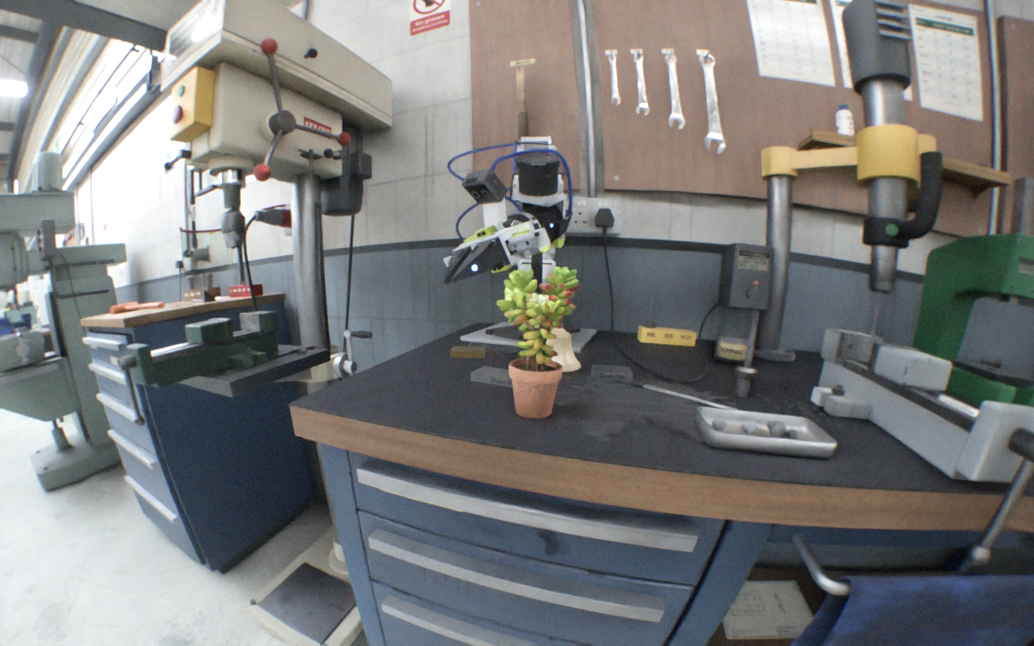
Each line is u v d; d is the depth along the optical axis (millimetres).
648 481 266
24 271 1205
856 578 171
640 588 317
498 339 735
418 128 933
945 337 373
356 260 1142
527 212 476
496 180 403
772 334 601
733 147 614
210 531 1025
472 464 330
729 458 259
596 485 286
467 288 1017
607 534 293
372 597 532
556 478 299
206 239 1459
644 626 326
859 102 424
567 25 666
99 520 1222
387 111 894
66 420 2292
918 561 569
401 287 1102
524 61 741
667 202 741
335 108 770
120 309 960
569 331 794
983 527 122
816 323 650
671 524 279
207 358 620
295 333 1349
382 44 885
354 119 853
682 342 715
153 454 897
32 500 1220
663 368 539
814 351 667
